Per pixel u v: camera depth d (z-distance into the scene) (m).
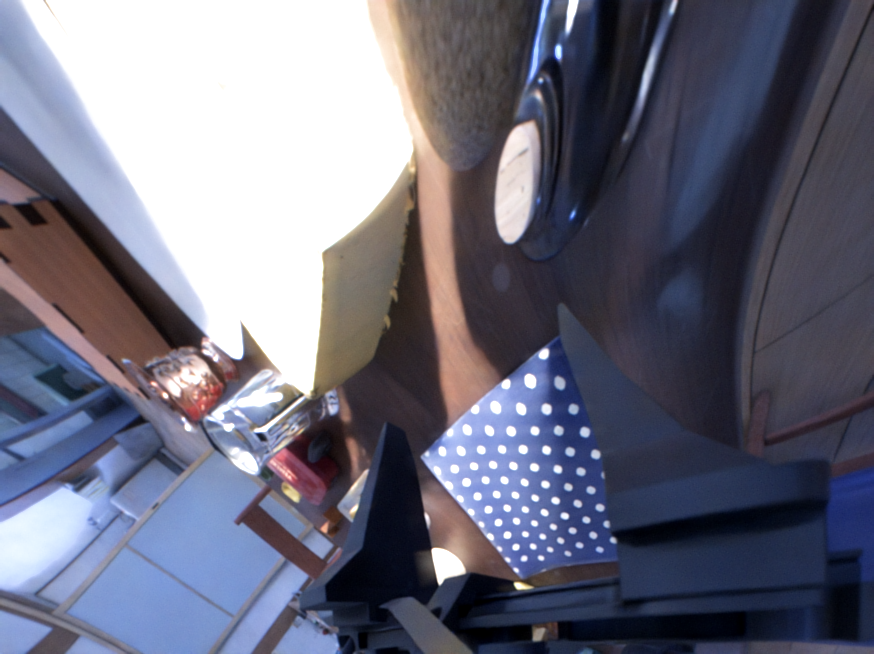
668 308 0.137
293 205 0.117
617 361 0.173
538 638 0.507
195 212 0.138
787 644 1.067
